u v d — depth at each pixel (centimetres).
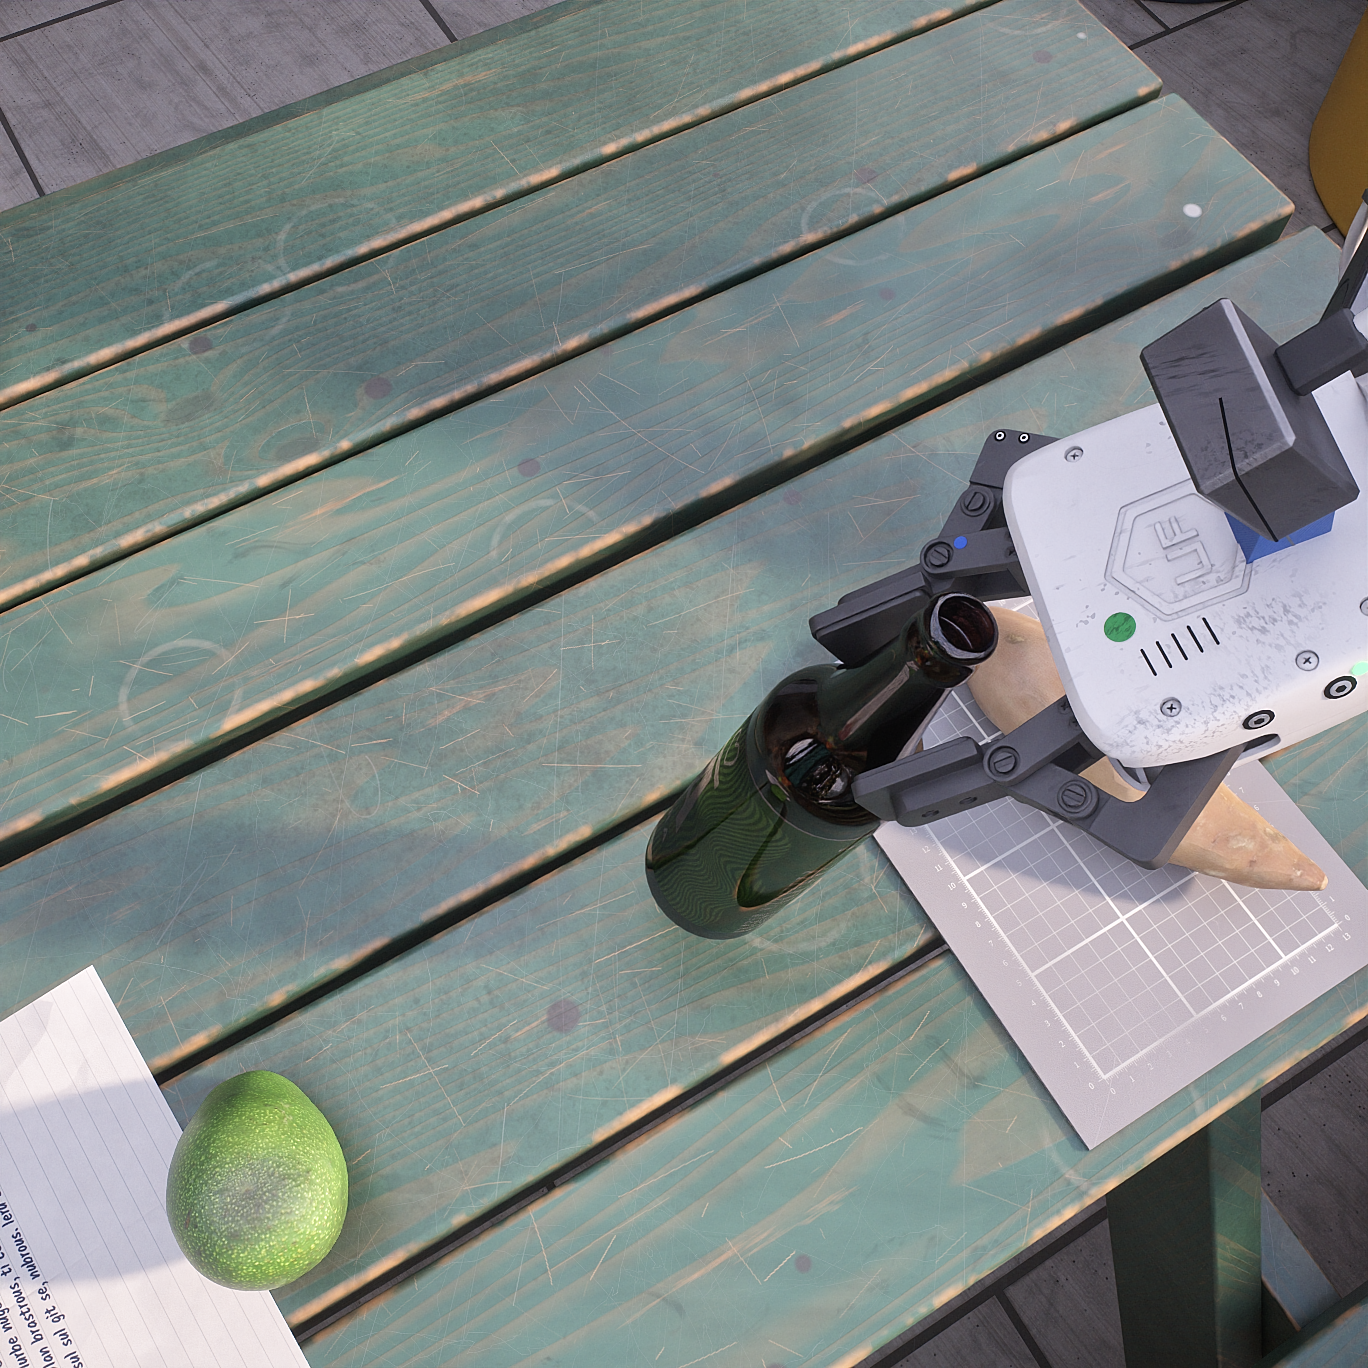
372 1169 54.9
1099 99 83.2
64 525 68.5
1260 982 58.4
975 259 77.2
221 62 191.8
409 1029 57.4
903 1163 55.2
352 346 73.9
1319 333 30.6
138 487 69.6
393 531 68.5
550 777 62.6
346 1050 57.0
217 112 187.3
